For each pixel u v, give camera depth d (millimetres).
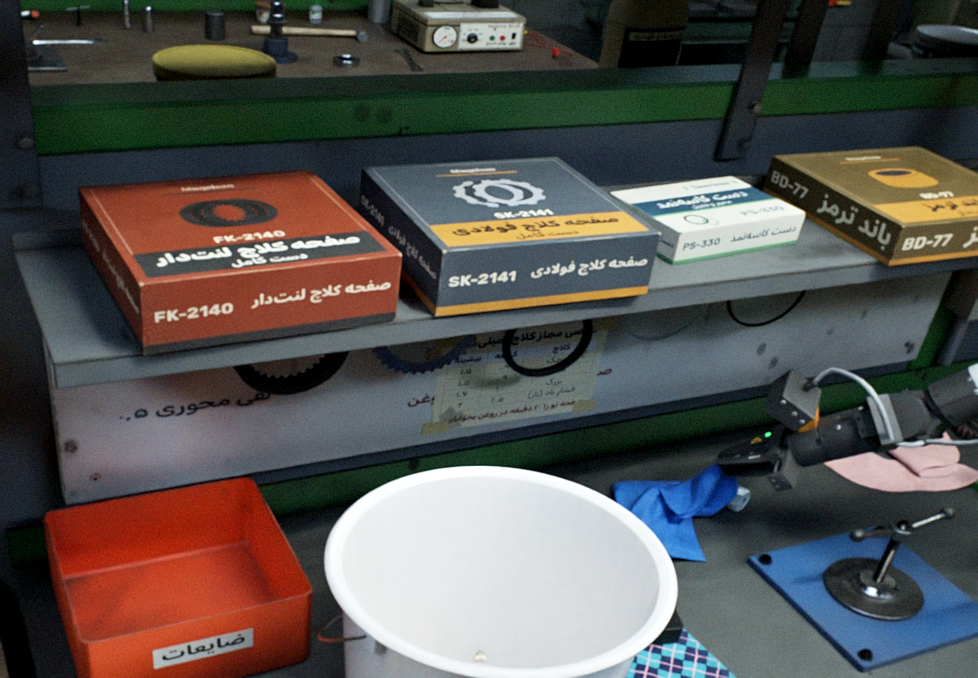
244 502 1264
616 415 1518
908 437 1224
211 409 1192
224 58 1232
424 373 1285
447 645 1154
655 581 957
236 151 1070
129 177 1042
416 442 1344
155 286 831
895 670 1226
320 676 1138
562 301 1008
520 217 1004
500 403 1363
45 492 1209
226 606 1208
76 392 1112
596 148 1242
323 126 1088
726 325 1450
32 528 1210
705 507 1420
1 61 927
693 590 1308
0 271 1044
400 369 1208
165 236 899
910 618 1289
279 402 1224
